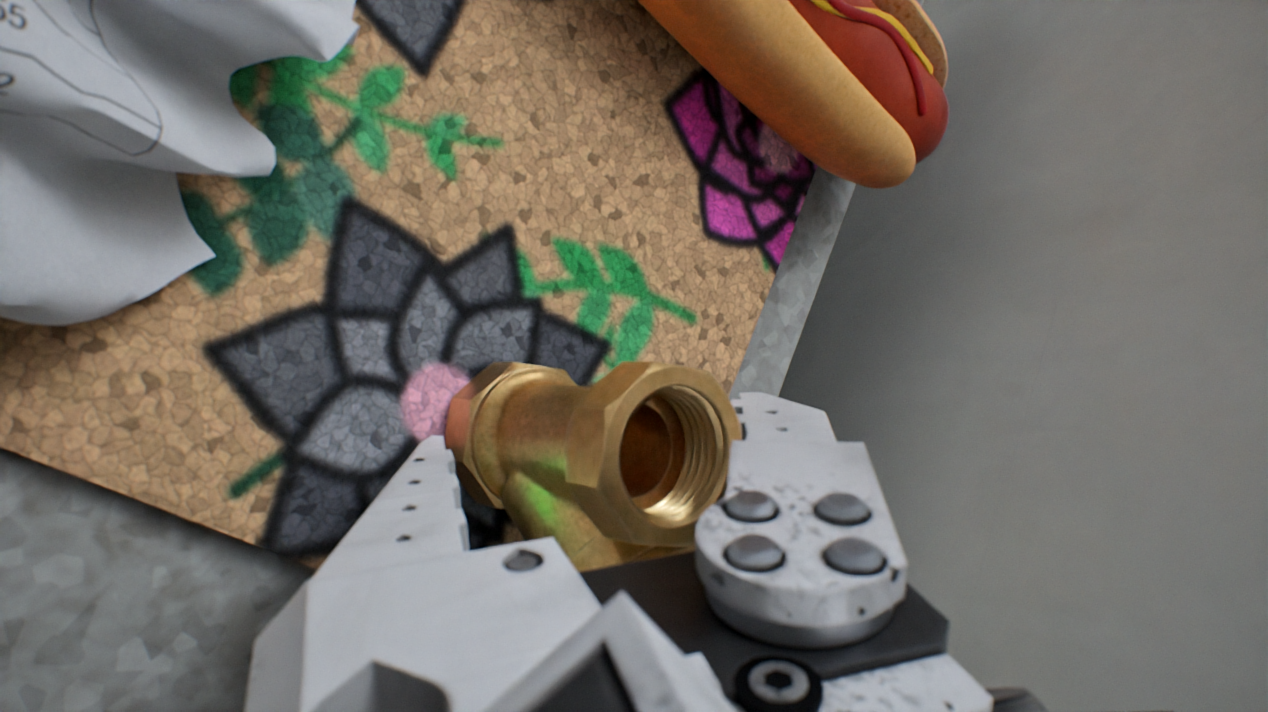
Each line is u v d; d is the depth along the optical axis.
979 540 0.212
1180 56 0.239
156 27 0.132
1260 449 0.179
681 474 0.150
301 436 0.156
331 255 0.159
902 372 0.254
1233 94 0.222
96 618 0.141
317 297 0.158
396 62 0.167
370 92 0.164
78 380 0.137
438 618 0.089
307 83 0.157
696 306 0.209
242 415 0.150
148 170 0.138
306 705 0.078
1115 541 0.190
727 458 0.144
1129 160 0.234
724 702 0.066
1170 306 0.206
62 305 0.117
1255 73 0.220
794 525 0.098
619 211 0.196
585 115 0.192
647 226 0.201
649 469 0.153
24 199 0.110
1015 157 0.263
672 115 0.206
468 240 0.175
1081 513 0.198
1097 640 0.183
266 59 0.138
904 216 0.285
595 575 0.103
